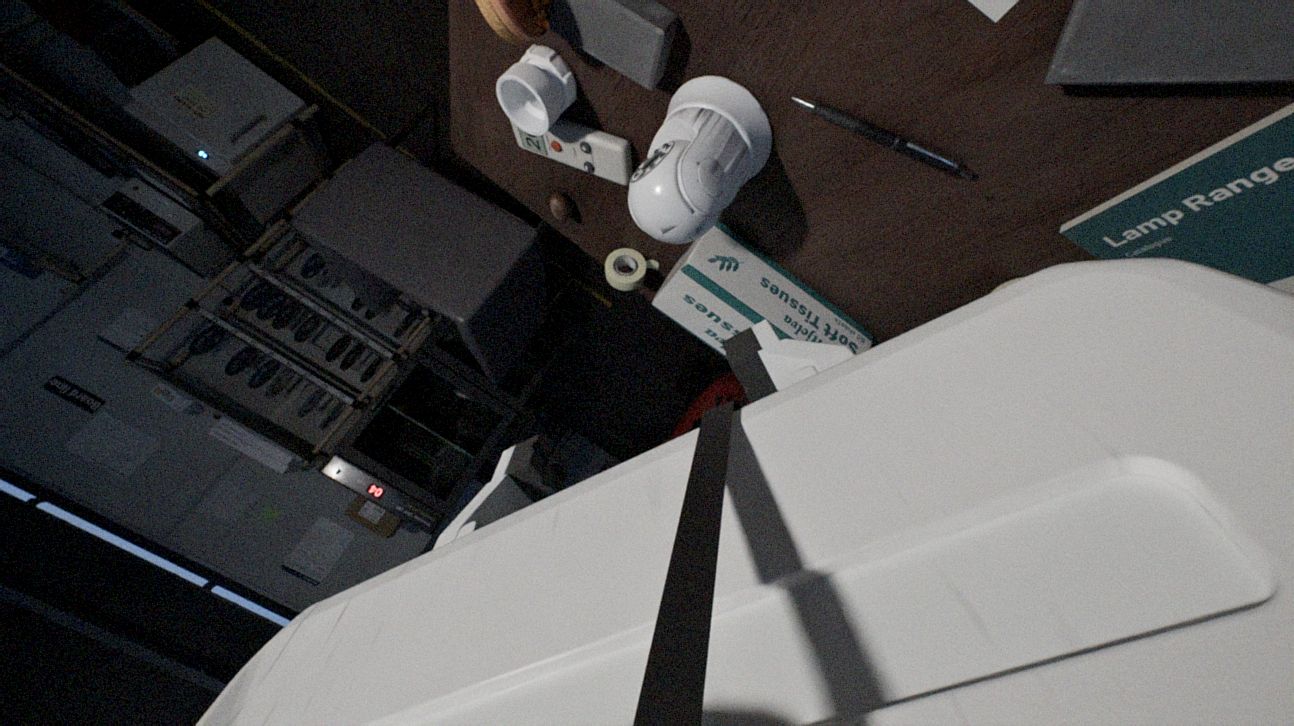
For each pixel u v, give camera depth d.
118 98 2.517
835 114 0.337
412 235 1.531
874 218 0.401
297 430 2.524
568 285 2.322
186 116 2.053
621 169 0.482
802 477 0.068
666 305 0.557
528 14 0.348
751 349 0.121
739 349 0.124
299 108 2.244
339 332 2.692
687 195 0.339
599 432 5.338
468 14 0.439
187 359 2.408
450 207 1.590
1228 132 0.250
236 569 2.317
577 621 0.069
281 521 2.421
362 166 1.599
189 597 3.511
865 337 0.518
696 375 2.378
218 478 2.359
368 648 0.090
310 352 2.593
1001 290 0.078
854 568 0.056
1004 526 0.051
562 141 0.491
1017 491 0.051
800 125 0.366
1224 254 0.289
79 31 2.219
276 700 0.093
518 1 0.337
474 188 2.197
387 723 0.074
